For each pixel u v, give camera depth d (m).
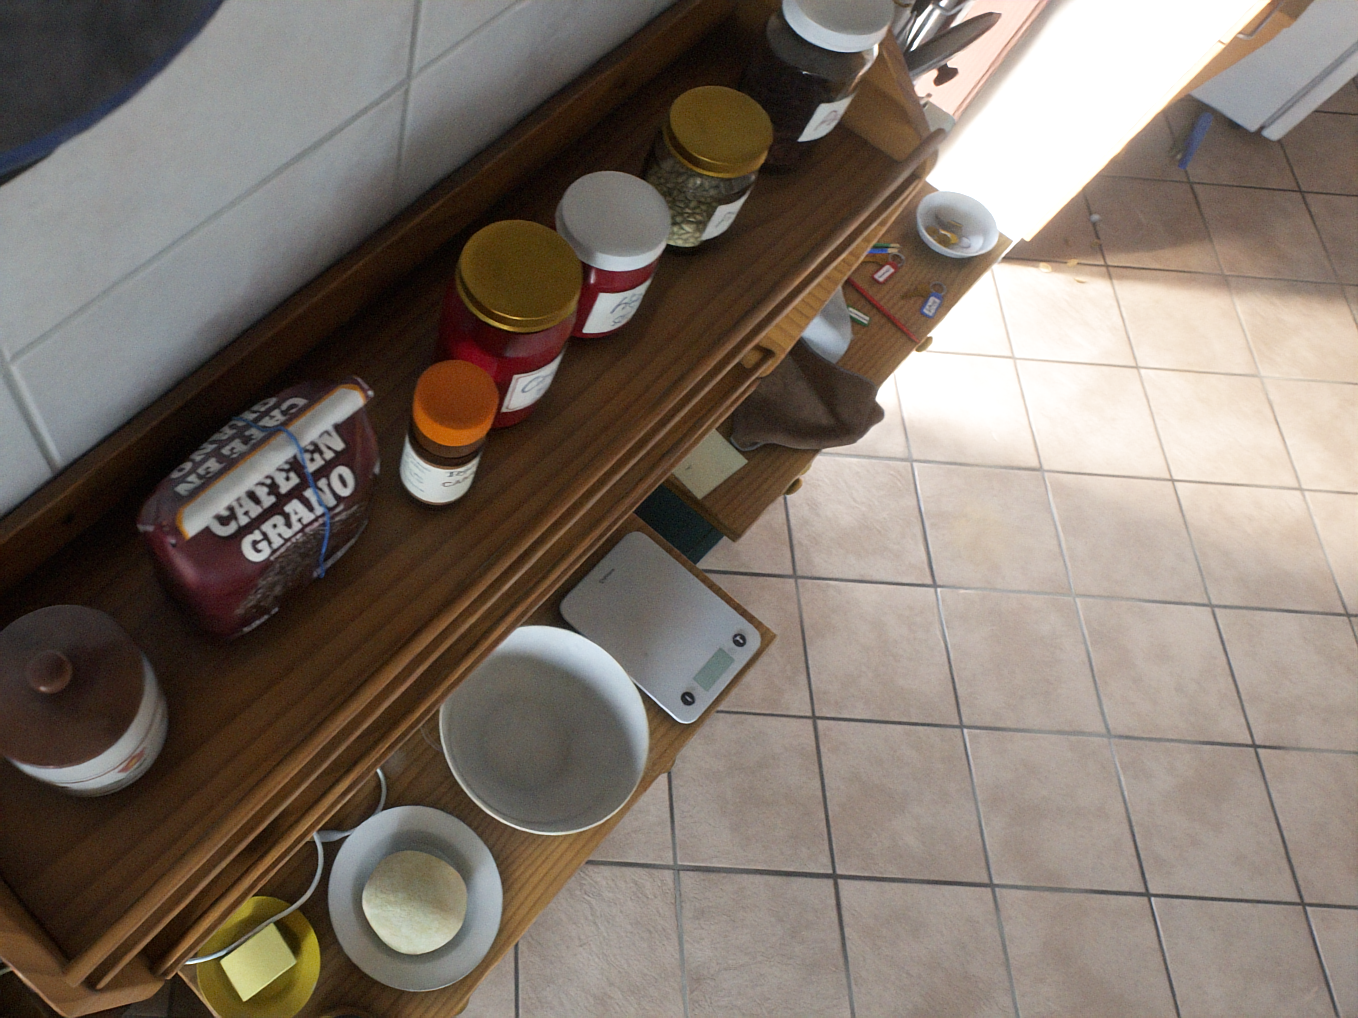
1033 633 2.235
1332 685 2.224
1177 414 2.494
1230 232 2.746
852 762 2.095
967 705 2.159
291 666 0.545
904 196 0.720
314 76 0.438
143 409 0.530
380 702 0.540
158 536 0.444
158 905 0.460
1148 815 2.084
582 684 1.189
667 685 1.223
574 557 0.836
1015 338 2.561
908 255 1.551
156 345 0.495
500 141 0.615
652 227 0.572
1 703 0.437
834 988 1.916
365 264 0.576
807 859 2.010
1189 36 2.038
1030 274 2.648
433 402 0.499
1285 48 2.681
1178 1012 1.935
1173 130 2.892
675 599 1.269
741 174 0.604
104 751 0.436
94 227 0.400
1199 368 2.554
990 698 2.168
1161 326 2.602
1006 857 2.033
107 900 0.493
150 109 0.377
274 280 0.537
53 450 0.493
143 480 0.559
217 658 0.545
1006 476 2.395
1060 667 2.206
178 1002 1.845
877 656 2.193
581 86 0.637
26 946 0.451
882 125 0.710
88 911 0.490
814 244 0.684
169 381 0.530
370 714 0.537
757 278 0.669
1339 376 2.569
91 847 0.502
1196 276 2.677
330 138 0.481
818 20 0.605
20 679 0.439
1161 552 2.335
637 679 1.224
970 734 2.133
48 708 0.434
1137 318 2.608
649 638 1.246
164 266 0.454
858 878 2.003
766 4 0.713
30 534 0.507
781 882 1.990
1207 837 2.072
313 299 0.561
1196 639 2.251
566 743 1.199
